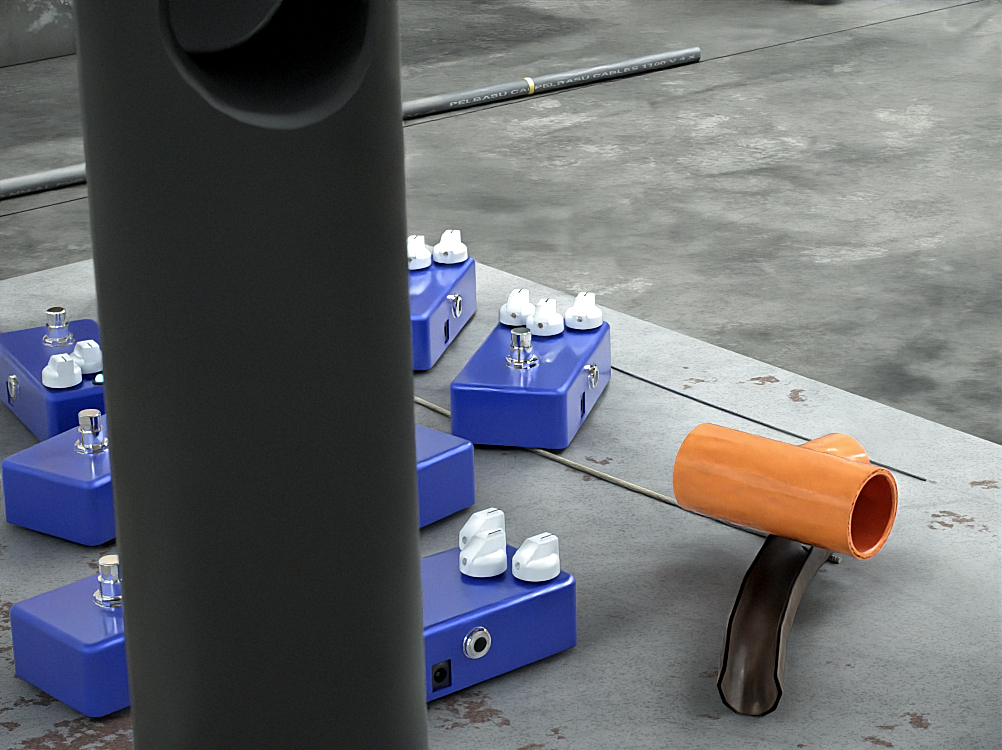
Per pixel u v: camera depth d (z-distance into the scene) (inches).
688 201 101.31
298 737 9.48
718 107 115.42
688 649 42.42
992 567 45.14
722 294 90.20
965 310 87.87
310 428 9.10
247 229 8.81
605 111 115.26
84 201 103.67
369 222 9.04
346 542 9.32
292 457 9.12
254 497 9.14
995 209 99.19
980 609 43.54
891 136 109.89
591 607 44.05
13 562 46.48
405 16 135.67
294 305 8.94
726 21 132.43
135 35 8.66
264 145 8.72
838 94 117.14
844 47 126.12
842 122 112.34
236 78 9.15
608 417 52.60
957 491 48.43
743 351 84.52
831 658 41.96
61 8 128.17
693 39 128.64
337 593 9.36
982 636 42.56
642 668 41.81
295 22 9.38
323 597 9.33
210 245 8.83
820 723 39.85
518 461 50.46
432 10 136.93
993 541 46.20
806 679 41.27
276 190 8.78
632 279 92.08
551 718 40.25
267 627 9.32
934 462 49.82
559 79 118.99
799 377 54.53
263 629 9.32
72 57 128.66
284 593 9.28
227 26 9.51
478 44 128.84
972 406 79.19
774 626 43.08
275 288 8.90
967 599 43.93
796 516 43.64
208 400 9.03
